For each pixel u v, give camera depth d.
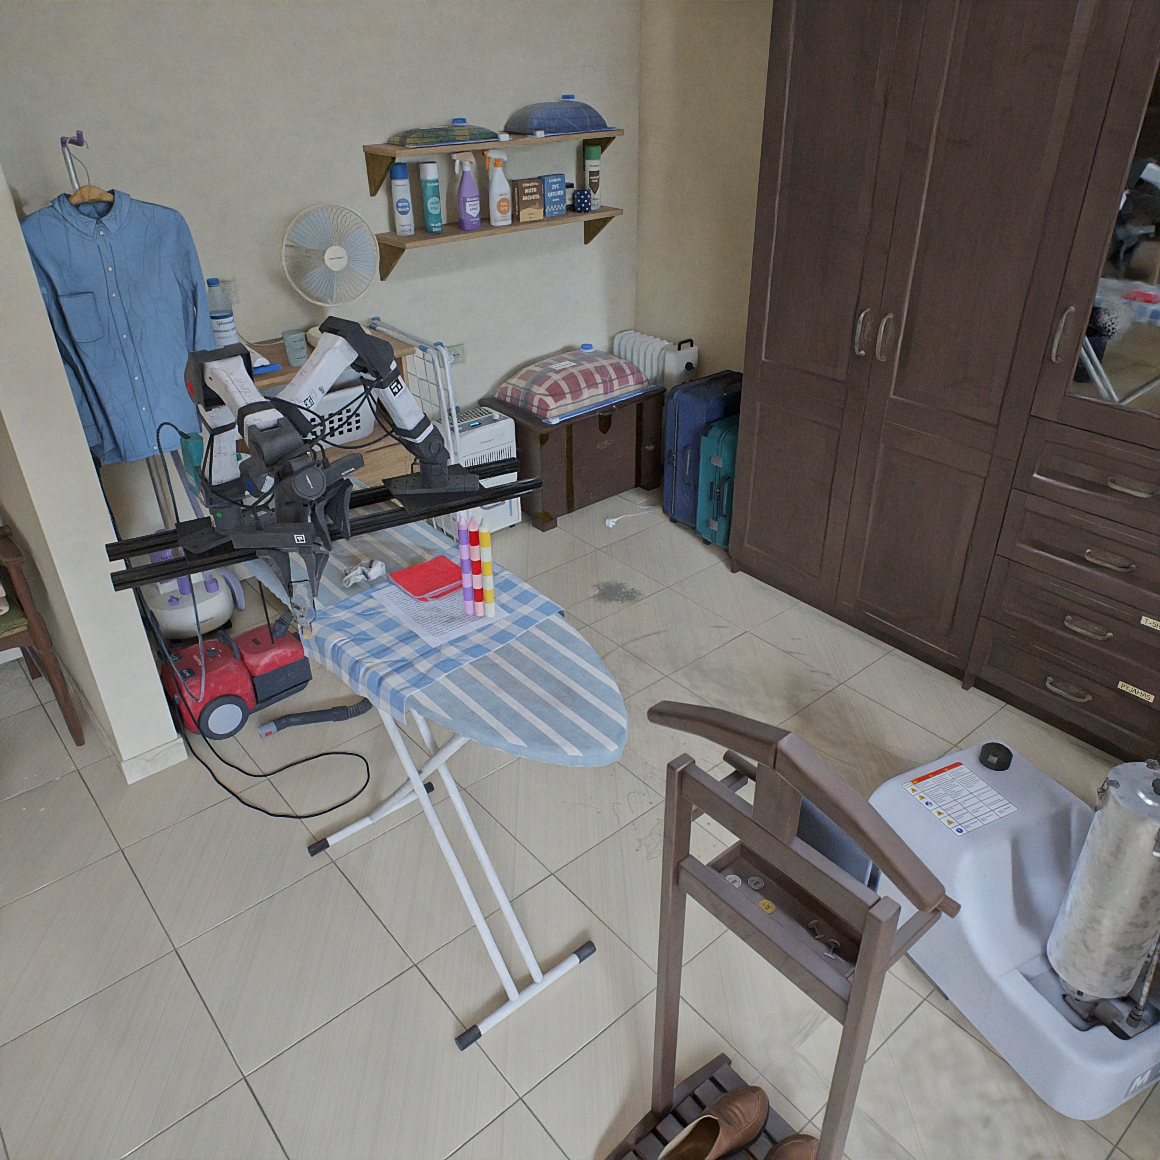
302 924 2.210
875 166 2.583
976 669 2.876
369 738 2.791
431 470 2.077
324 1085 1.871
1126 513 2.370
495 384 4.061
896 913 1.099
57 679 2.646
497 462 2.264
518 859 2.375
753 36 3.453
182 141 2.906
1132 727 2.557
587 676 1.554
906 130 2.473
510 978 2.008
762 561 3.438
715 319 4.064
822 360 2.930
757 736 1.151
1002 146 2.303
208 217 3.039
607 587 3.534
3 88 2.572
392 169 3.285
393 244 3.338
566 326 4.196
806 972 1.249
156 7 2.729
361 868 2.356
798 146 2.739
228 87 2.932
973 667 2.882
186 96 2.866
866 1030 1.207
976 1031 1.957
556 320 4.145
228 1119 1.816
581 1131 1.787
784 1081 1.868
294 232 3.010
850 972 1.247
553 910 2.236
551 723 1.449
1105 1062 1.702
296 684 2.931
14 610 2.561
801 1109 1.820
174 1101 1.848
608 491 4.094
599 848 2.404
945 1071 1.883
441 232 3.420
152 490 3.262
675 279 4.167
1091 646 2.565
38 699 2.977
